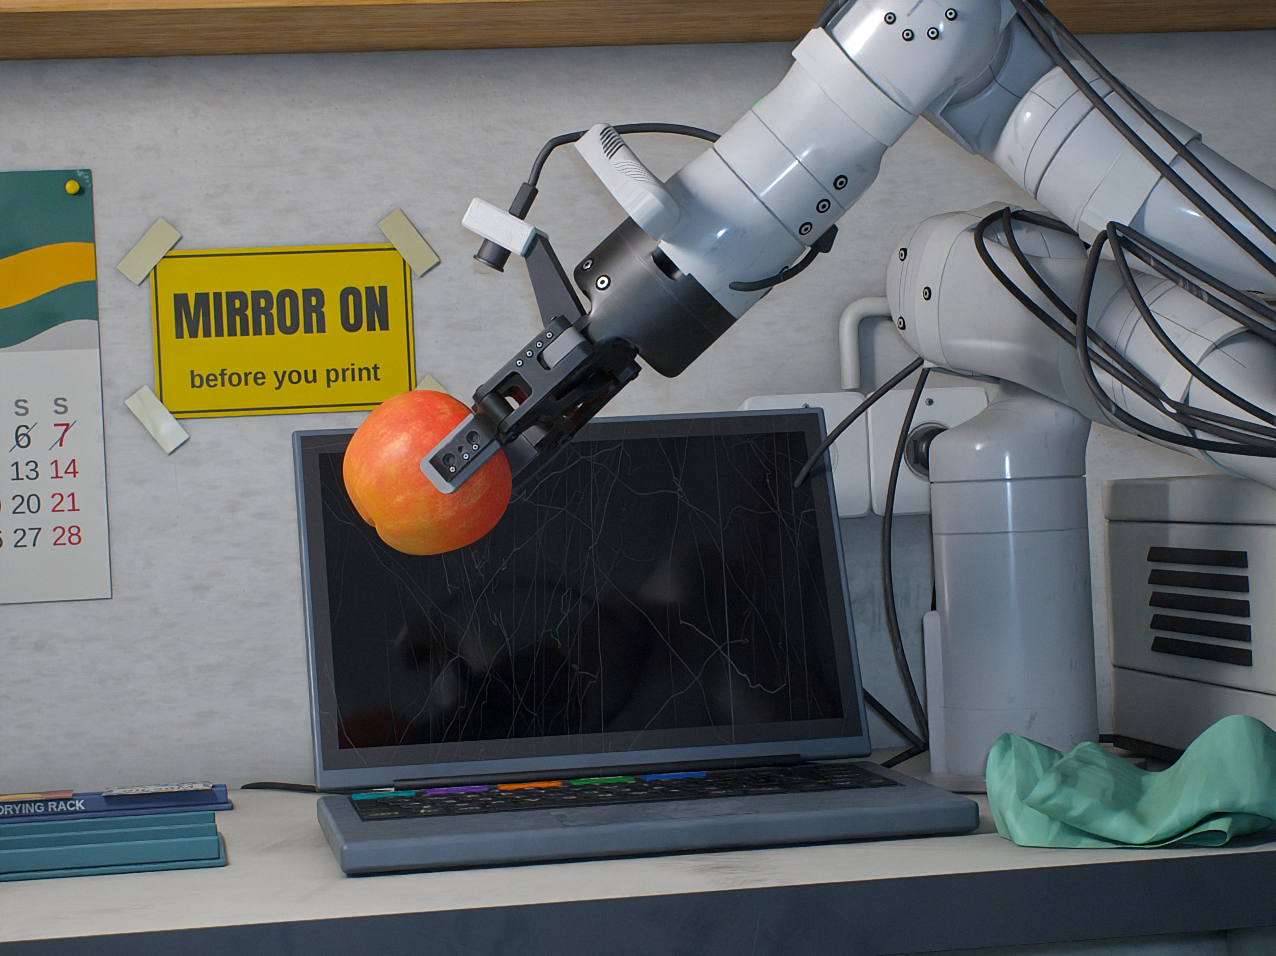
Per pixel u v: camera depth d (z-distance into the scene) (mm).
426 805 1585
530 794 1616
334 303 1920
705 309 1421
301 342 1916
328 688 1695
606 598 1739
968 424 1715
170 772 1903
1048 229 1701
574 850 1465
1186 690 1730
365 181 1927
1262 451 1316
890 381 1760
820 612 1754
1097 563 2006
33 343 1888
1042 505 1681
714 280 1415
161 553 1904
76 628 1894
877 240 1983
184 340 1904
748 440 1791
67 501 1891
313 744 1683
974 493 1686
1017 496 1679
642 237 1421
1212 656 1676
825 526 1776
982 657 1686
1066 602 1687
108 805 1774
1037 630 1680
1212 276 1344
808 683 1735
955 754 1704
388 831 1487
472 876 1435
